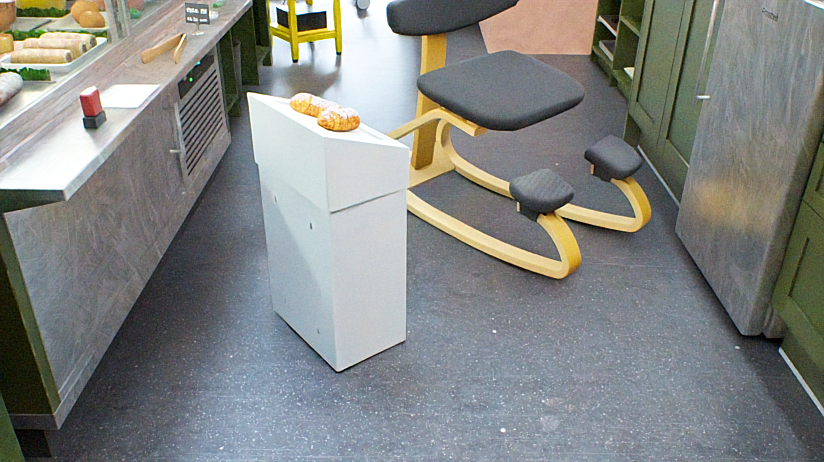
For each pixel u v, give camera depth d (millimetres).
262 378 1700
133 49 1784
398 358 1770
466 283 2066
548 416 1600
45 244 1352
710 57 2117
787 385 1698
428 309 1952
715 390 1680
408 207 2429
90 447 1506
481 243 2210
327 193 1475
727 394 1668
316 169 1475
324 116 1508
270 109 1563
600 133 3106
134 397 1639
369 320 1711
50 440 1471
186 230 2321
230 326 1877
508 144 2986
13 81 1429
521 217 2423
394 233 1645
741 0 1815
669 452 1510
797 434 1559
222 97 2596
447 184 2643
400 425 1571
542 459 1490
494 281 2077
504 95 2062
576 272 2124
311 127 1456
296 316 1817
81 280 1501
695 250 2091
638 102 2791
